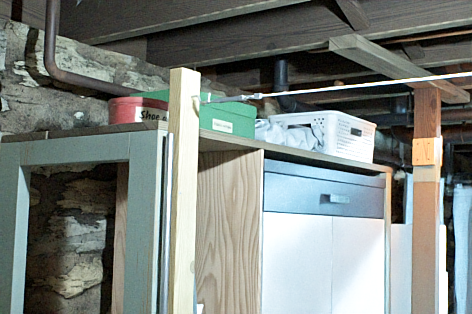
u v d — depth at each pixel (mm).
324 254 2083
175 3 1944
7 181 1825
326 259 2092
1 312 1784
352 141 2348
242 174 1867
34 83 2018
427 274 2432
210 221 1916
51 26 1934
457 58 2290
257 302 1796
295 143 2082
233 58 2338
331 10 2109
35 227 2014
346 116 2293
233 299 1843
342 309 2160
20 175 1802
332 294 2113
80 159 1659
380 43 2212
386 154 4001
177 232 1494
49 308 2039
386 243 2433
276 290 1866
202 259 1920
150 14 2000
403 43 2322
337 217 2159
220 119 1867
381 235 2409
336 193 2160
